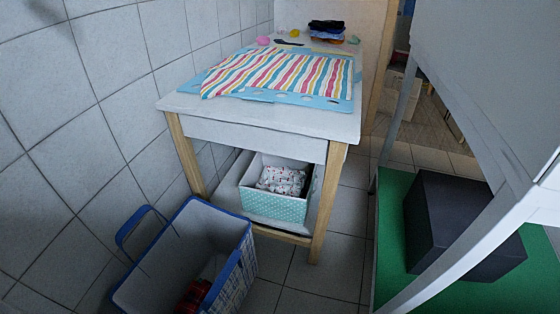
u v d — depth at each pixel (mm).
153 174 692
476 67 300
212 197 1015
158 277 655
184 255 781
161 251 653
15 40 241
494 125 244
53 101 343
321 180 1113
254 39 1221
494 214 231
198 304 734
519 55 196
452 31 395
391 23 1220
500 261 530
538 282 573
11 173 276
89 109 433
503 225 218
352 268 940
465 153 1596
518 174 192
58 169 376
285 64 804
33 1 249
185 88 668
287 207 859
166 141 729
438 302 599
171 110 604
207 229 878
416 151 1607
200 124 647
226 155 1196
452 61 393
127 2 450
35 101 306
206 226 864
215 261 953
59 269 378
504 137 220
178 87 696
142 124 610
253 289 865
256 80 694
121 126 536
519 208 197
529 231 760
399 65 3340
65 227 399
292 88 651
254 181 1056
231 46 1006
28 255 307
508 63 218
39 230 335
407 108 1887
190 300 735
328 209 689
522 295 553
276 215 913
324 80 705
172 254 717
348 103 594
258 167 1081
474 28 304
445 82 435
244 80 696
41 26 279
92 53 405
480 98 285
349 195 1281
